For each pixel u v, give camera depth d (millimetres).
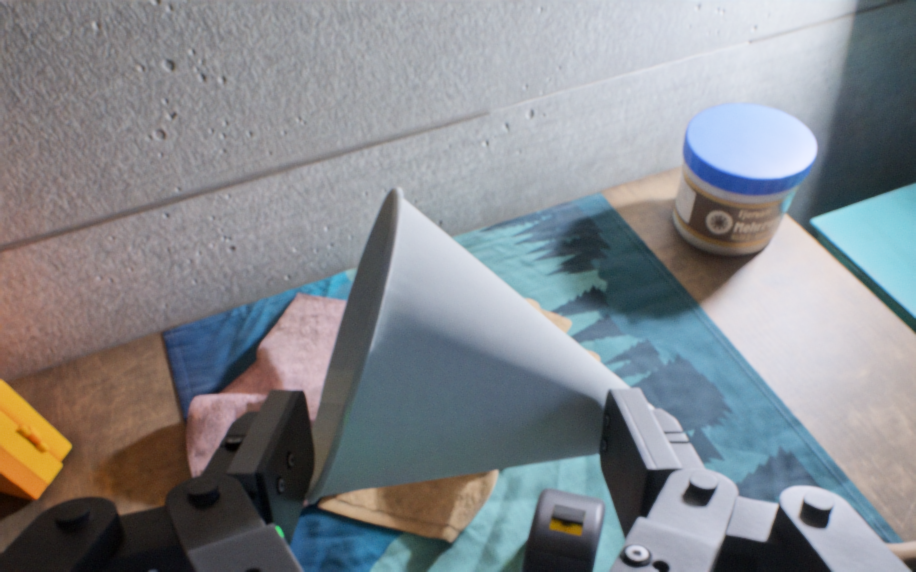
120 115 384
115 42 355
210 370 486
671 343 494
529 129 513
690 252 548
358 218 510
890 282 558
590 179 581
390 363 117
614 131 550
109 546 99
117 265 454
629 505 132
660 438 128
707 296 521
